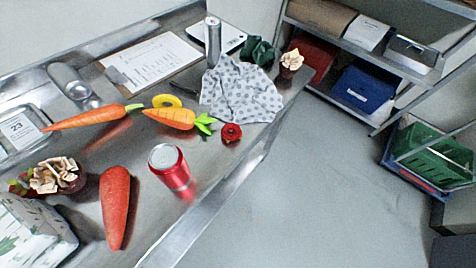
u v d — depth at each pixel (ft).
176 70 2.082
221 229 3.823
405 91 5.266
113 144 1.552
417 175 4.231
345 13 4.463
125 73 1.980
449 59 4.371
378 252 3.857
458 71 3.363
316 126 5.486
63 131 1.574
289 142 5.103
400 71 3.928
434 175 4.374
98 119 1.521
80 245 1.169
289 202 4.238
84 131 1.592
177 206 1.341
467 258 3.273
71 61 1.885
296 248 3.762
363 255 3.803
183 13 2.571
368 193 4.523
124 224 1.190
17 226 0.889
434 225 4.135
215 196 3.535
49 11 1.605
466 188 4.045
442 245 3.810
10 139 1.480
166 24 2.467
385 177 4.796
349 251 3.819
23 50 1.618
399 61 4.003
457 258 3.414
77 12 1.750
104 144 1.545
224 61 2.148
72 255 1.140
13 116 1.599
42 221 0.991
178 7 2.465
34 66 1.689
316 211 4.185
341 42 4.314
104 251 1.164
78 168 1.269
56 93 1.778
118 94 1.839
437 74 3.975
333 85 5.746
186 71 2.103
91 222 1.241
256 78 1.973
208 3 2.881
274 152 4.894
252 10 3.870
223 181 3.703
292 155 4.895
